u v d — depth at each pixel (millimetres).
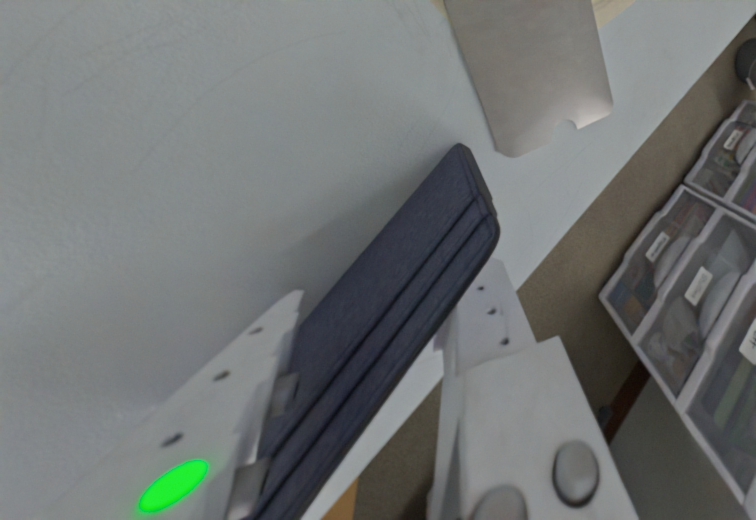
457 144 113
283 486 54
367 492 766
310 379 68
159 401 81
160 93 74
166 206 77
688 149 1352
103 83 69
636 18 160
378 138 101
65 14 65
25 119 64
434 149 112
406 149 107
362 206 102
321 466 51
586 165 155
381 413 114
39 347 69
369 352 62
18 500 71
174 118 76
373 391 55
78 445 75
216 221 83
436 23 107
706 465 1032
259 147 85
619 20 154
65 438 73
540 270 979
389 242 91
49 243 68
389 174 105
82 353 73
